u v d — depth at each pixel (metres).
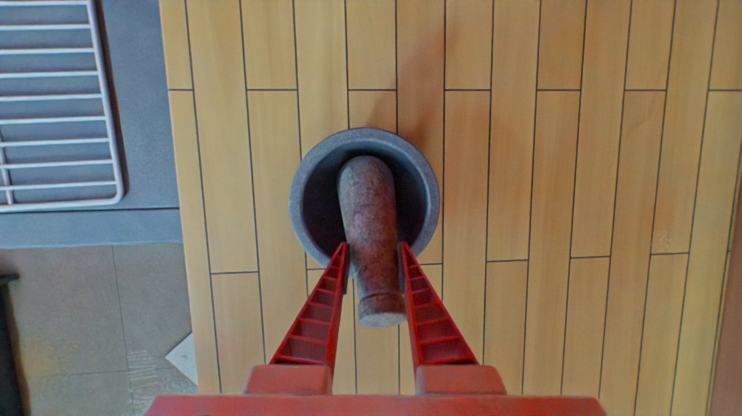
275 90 0.260
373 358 0.298
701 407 0.336
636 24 0.277
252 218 0.272
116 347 1.176
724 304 0.321
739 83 0.292
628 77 0.283
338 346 0.293
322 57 0.259
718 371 0.327
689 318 0.321
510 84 0.275
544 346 0.311
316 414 0.086
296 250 0.278
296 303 0.285
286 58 0.257
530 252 0.297
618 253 0.305
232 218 0.270
